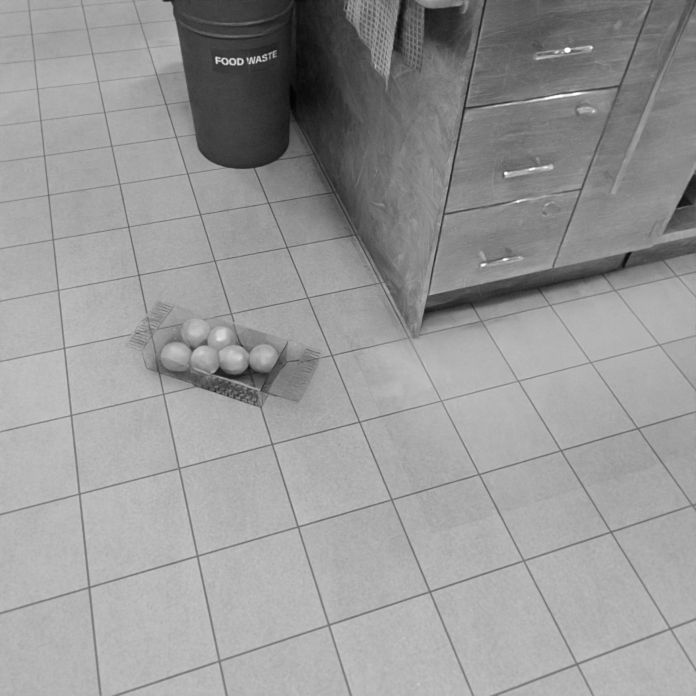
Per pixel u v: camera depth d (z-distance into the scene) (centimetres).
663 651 125.8
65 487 140.9
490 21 113.0
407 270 165.2
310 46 201.6
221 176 210.0
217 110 197.5
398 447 151.0
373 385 161.6
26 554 131.5
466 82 119.8
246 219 197.6
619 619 129.2
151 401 155.5
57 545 132.9
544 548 137.5
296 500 141.6
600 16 119.2
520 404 160.2
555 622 128.2
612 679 122.3
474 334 173.5
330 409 156.6
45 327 168.0
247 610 126.8
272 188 207.4
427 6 112.1
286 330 171.2
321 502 141.6
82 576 129.3
